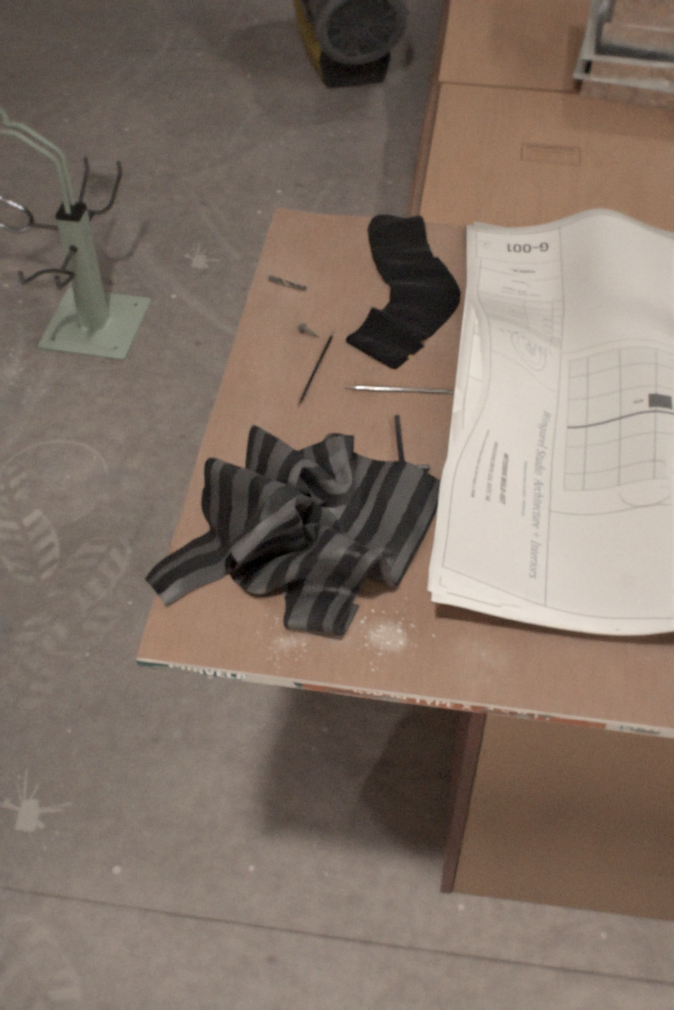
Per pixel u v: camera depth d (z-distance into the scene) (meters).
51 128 3.067
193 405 2.420
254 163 2.961
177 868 1.793
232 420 1.288
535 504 1.187
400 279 1.433
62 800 1.865
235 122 3.079
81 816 1.848
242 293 2.642
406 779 1.887
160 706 1.973
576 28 2.803
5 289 2.656
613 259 1.382
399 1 2.952
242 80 3.209
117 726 1.949
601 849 1.573
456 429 1.232
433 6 3.467
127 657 2.035
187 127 3.065
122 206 2.850
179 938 1.725
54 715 1.963
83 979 1.687
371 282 1.435
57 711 1.967
